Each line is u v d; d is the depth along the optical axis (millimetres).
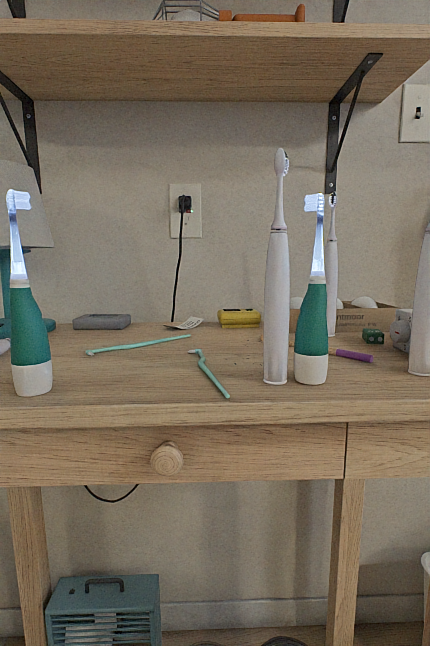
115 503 920
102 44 552
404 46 562
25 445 394
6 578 949
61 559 944
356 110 770
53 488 907
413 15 741
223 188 790
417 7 738
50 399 362
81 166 772
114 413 348
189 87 692
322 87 696
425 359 420
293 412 354
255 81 670
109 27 526
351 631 869
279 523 946
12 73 636
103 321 709
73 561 947
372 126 777
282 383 399
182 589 973
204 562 960
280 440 403
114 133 763
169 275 820
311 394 370
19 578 813
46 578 850
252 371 447
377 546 969
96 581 828
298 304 714
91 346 579
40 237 647
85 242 801
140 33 528
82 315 758
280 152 363
